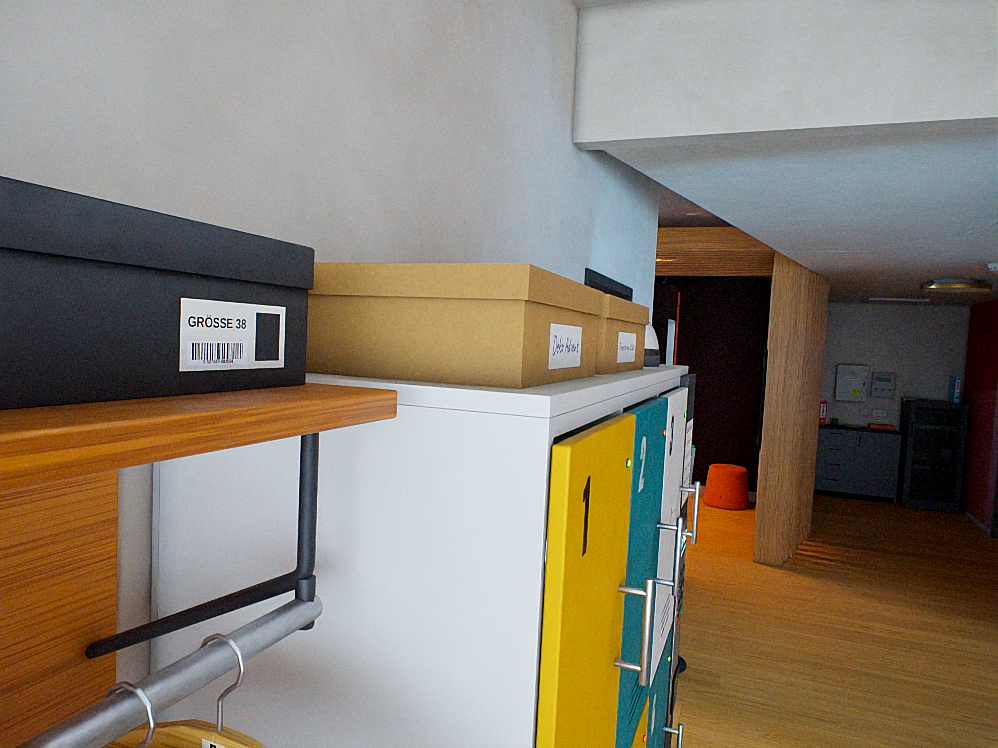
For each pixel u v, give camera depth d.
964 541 6.802
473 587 0.634
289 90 0.963
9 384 0.352
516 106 1.799
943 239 3.824
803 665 3.953
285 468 0.712
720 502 7.703
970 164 2.326
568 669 0.647
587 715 0.744
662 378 1.274
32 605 0.641
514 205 1.834
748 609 4.770
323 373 0.747
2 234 0.339
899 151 2.221
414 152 1.309
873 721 3.378
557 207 2.201
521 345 0.663
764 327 7.914
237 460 0.736
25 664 0.638
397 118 1.242
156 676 0.449
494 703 0.631
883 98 1.959
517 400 0.611
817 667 3.935
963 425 7.908
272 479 0.719
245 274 0.505
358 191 1.141
